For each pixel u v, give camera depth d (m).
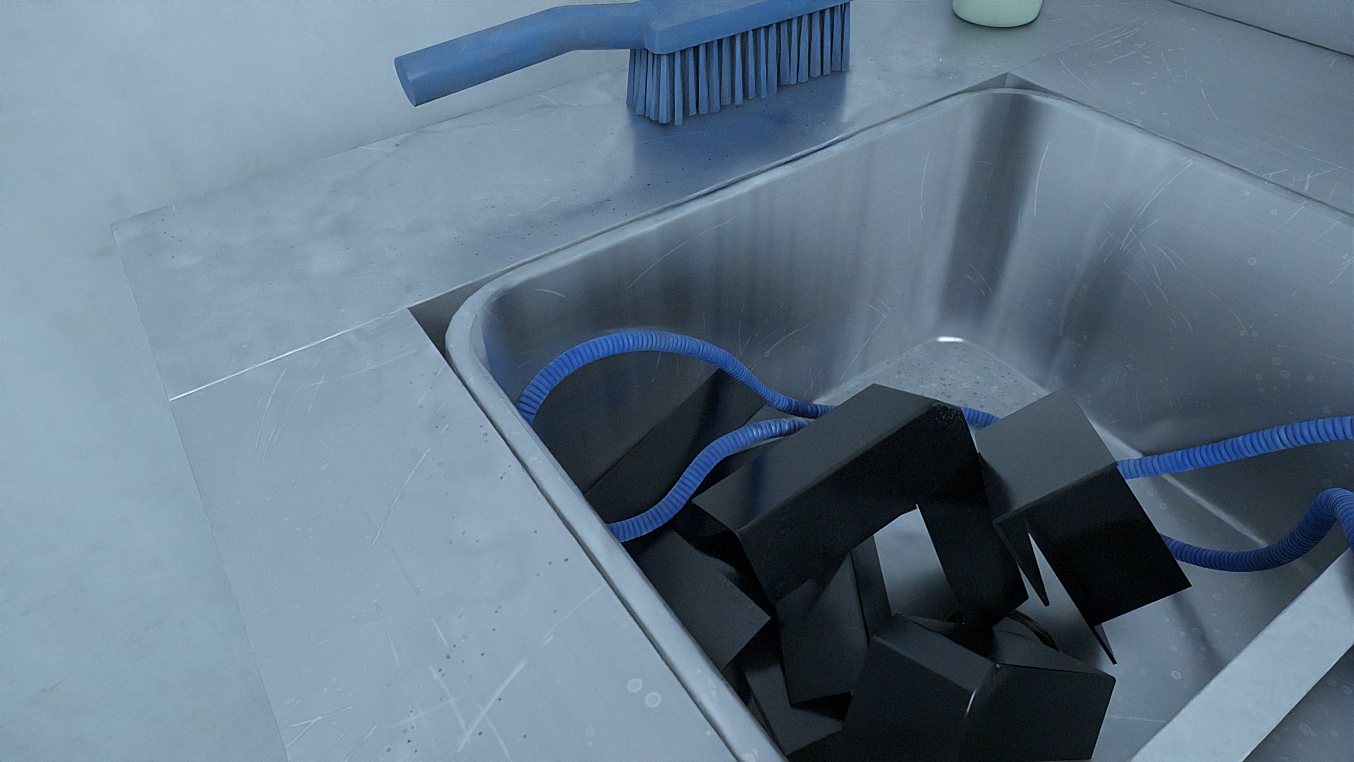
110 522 0.557
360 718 0.234
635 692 0.237
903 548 0.503
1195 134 0.461
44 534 0.535
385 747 0.228
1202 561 0.455
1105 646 0.424
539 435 0.448
